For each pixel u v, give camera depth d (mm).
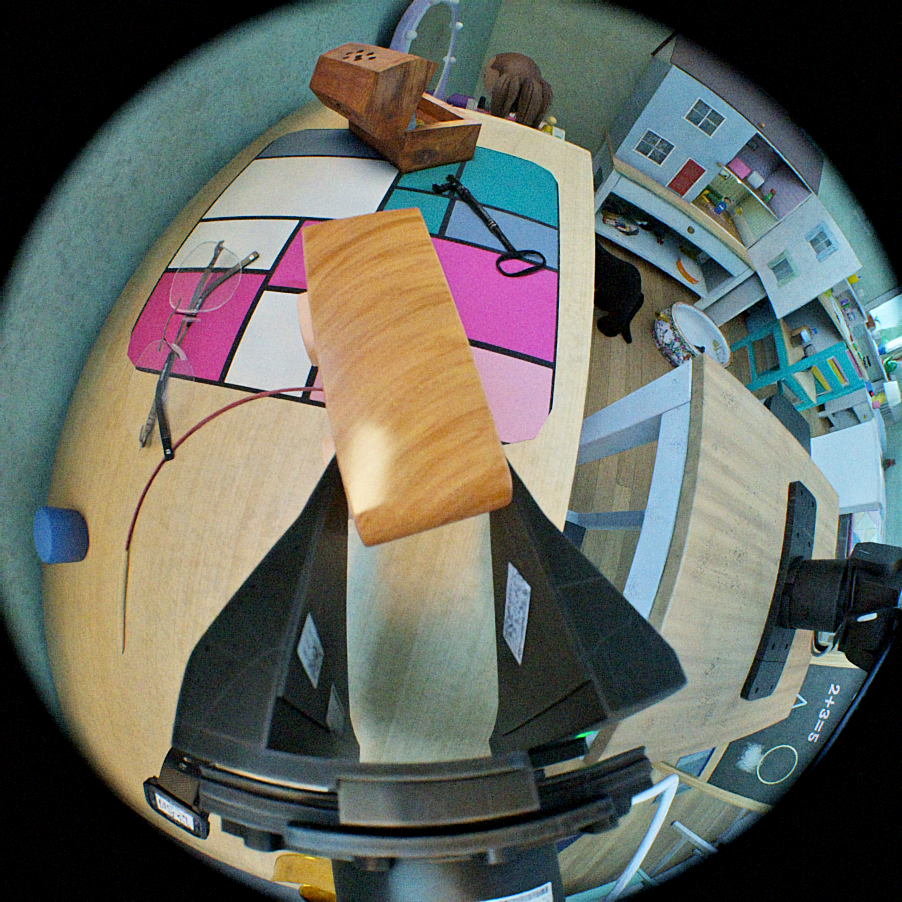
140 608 116
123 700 95
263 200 171
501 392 169
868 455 549
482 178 204
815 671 373
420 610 145
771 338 1463
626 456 1142
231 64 90
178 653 116
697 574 160
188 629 121
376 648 138
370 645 138
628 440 305
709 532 167
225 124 150
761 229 791
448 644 143
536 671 66
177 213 172
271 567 59
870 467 531
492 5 350
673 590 157
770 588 171
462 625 146
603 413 335
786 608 153
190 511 133
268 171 178
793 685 164
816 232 498
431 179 195
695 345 1262
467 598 149
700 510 168
